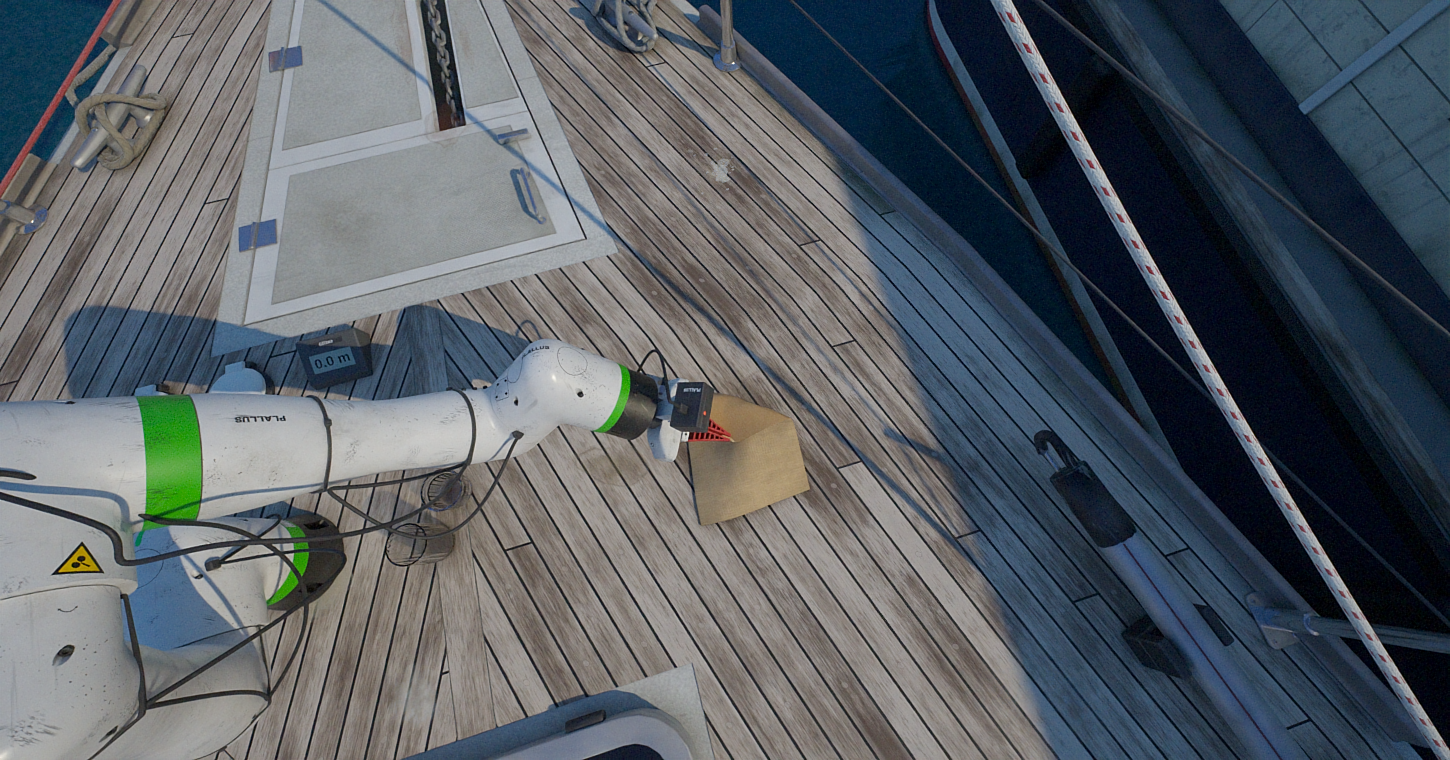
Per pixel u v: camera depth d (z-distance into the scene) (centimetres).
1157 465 96.4
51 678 37.2
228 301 106.7
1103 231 239.7
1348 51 162.0
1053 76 242.9
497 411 70.6
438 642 89.3
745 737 85.8
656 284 108.5
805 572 93.0
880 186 114.8
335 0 129.4
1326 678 89.0
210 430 49.2
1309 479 182.5
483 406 71.2
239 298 107.0
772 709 87.0
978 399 102.2
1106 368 263.2
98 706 38.9
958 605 91.7
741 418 91.9
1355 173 168.2
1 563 37.4
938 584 92.7
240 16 127.6
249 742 84.9
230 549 74.1
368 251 110.1
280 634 89.4
